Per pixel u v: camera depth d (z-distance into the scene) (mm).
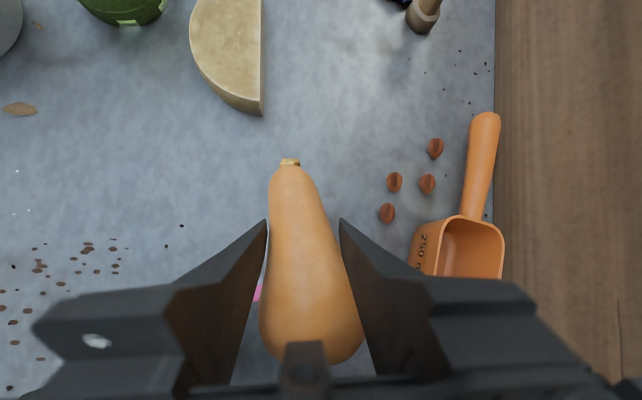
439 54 275
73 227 194
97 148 203
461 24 284
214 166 219
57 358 184
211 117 222
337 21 255
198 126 219
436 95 269
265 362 211
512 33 266
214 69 198
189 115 219
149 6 208
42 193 193
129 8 200
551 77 219
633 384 51
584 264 180
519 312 52
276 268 112
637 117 161
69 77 204
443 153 263
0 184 188
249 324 211
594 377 59
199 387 54
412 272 76
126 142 207
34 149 195
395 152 253
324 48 249
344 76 251
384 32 264
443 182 260
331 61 249
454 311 50
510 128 255
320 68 247
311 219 116
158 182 209
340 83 249
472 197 200
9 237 186
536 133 227
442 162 262
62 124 200
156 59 218
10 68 197
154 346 50
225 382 79
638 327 150
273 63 238
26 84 198
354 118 248
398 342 67
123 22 215
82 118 203
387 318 73
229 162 221
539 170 220
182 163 214
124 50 214
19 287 184
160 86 217
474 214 197
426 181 240
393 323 69
